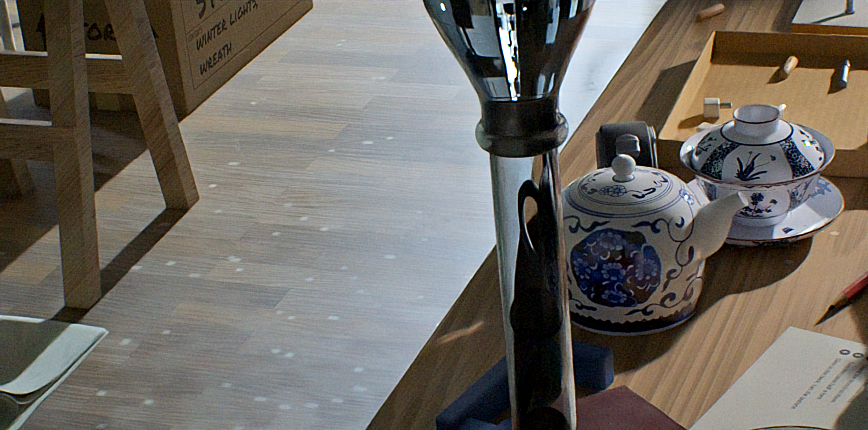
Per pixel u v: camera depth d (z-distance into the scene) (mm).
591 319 1203
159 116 3098
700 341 1187
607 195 1188
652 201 1181
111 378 2735
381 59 3730
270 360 2741
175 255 3063
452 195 3164
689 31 1649
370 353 2733
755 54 1579
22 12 3598
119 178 3347
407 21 3902
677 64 1585
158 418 2627
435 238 3032
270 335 2805
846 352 1154
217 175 3320
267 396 2653
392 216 3116
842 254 1269
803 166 1264
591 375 1144
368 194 3197
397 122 3451
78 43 2837
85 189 2890
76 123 2852
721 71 1554
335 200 3188
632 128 1316
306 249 3039
